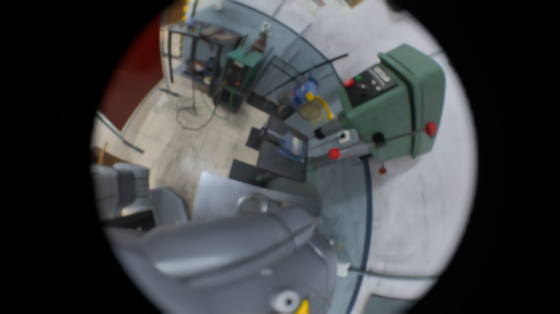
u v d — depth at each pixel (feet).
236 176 4.019
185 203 2.432
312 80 2.637
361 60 2.231
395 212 1.039
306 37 2.753
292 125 4.704
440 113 0.285
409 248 0.621
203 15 1.332
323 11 1.569
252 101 5.371
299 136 2.124
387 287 0.514
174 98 3.012
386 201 1.223
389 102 0.520
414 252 0.527
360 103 0.668
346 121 1.001
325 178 2.443
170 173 2.653
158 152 2.457
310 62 3.819
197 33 1.418
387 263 0.763
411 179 0.971
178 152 2.973
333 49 2.994
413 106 0.428
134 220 0.736
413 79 0.278
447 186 0.433
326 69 3.849
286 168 1.739
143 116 2.044
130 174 0.241
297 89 2.683
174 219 1.913
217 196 1.201
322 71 4.085
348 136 2.198
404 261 0.576
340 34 2.286
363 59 2.161
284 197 1.771
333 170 2.330
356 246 1.305
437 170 0.620
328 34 2.433
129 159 1.572
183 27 1.061
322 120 3.161
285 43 3.115
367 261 1.023
